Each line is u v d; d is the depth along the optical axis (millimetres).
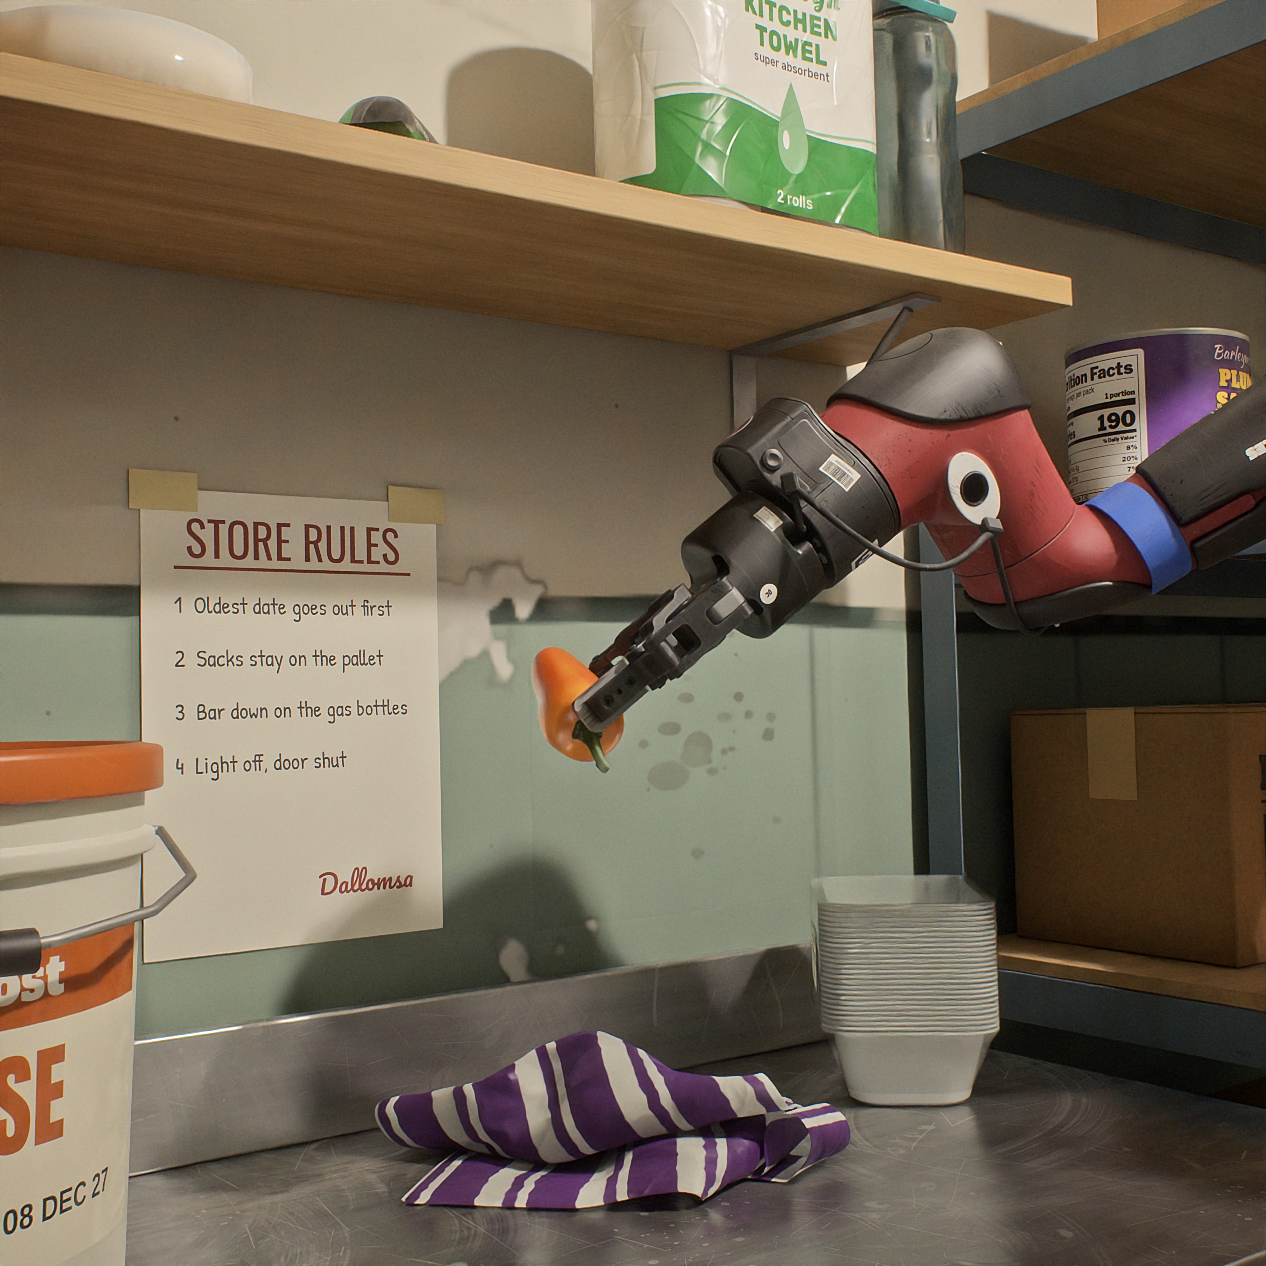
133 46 818
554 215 909
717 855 1239
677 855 1216
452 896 1100
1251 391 943
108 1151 661
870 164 1128
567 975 1119
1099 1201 843
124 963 675
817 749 1306
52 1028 623
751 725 1266
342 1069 1007
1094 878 1304
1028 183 1462
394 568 1085
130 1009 686
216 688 1006
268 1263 778
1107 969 1205
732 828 1249
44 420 954
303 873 1034
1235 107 1332
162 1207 869
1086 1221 811
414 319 1106
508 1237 807
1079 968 1222
